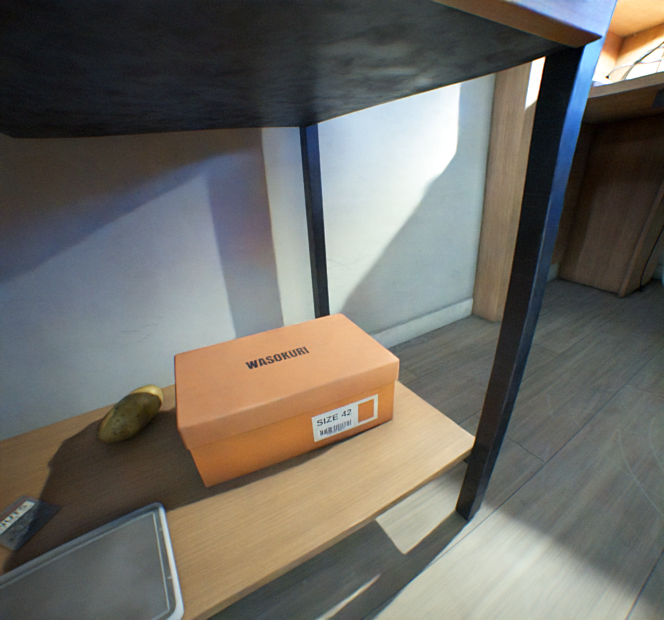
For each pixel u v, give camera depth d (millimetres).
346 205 787
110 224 545
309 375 455
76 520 379
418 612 397
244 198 656
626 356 898
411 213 902
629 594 397
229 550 345
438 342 1057
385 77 288
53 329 555
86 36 166
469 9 162
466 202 1004
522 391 800
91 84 234
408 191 868
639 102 847
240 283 724
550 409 730
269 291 769
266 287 761
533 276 309
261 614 405
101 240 547
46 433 527
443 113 827
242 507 397
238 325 760
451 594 413
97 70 210
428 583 428
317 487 421
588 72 233
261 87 297
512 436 668
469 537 483
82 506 397
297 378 450
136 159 528
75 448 493
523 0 162
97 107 296
